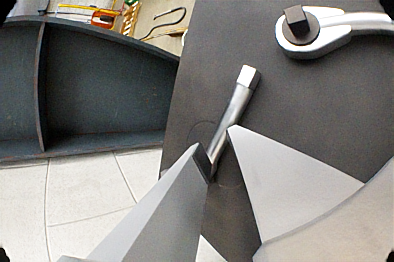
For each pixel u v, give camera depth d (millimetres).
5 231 79
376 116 53
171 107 212
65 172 291
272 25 98
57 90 295
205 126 165
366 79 55
